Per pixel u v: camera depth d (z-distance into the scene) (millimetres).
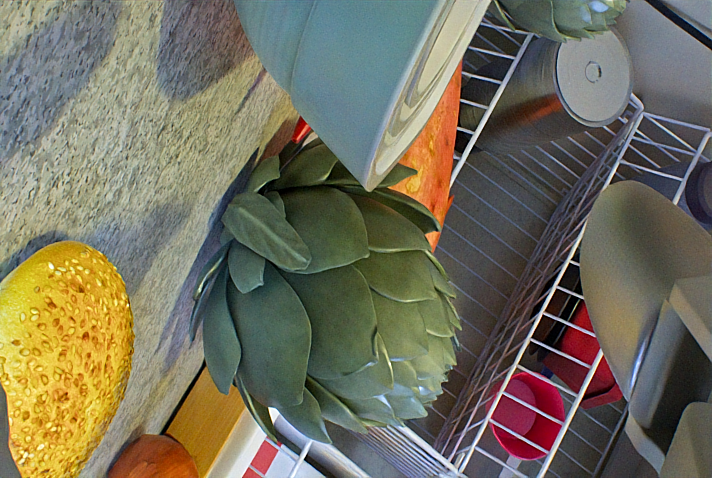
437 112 634
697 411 136
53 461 263
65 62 236
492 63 1072
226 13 329
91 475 493
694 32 910
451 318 478
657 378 156
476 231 1398
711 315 145
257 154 479
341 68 243
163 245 402
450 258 1388
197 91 342
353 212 458
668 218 165
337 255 446
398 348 454
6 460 71
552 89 927
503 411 1084
